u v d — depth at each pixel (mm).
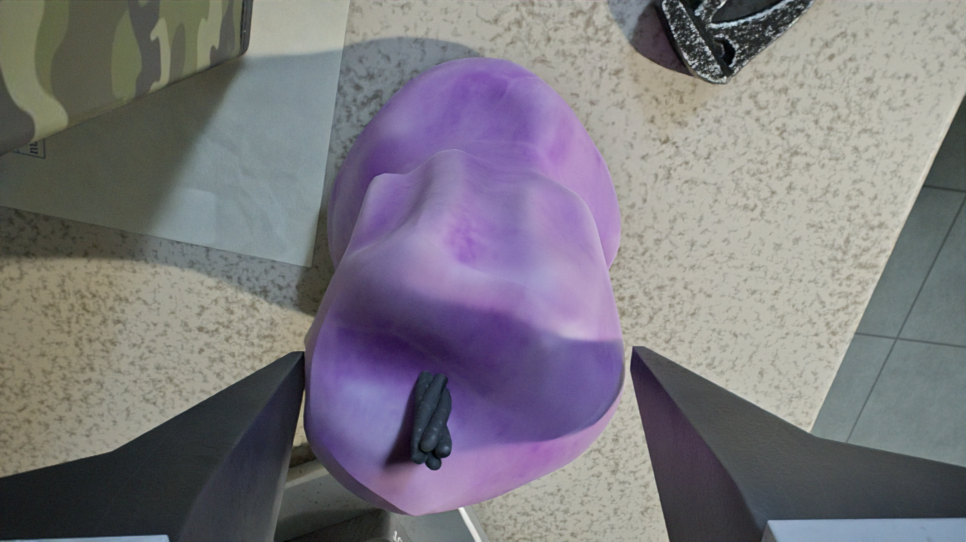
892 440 1436
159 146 209
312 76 202
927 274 1265
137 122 206
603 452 269
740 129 215
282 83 202
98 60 112
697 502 99
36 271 226
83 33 106
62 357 240
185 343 240
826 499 82
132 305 232
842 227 231
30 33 93
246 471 100
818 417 1401
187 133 208
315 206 219
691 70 198
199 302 233
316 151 212
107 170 212
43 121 99
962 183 1190
